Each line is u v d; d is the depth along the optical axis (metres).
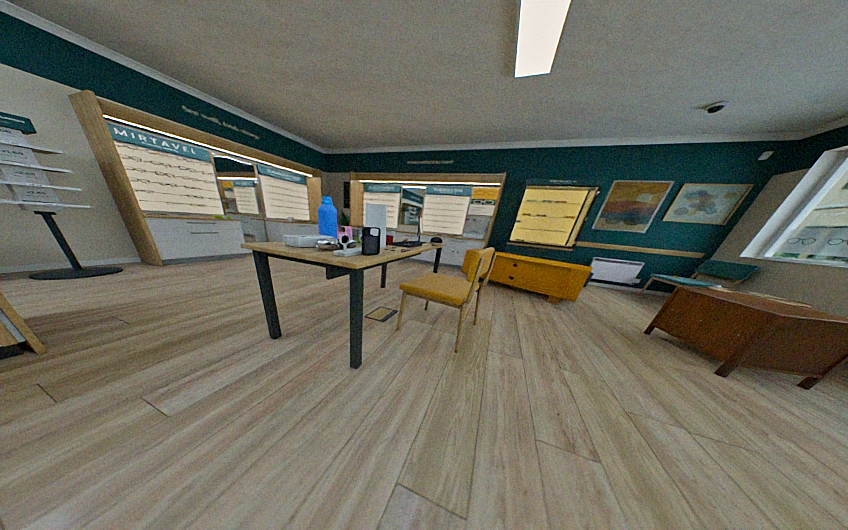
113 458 0.541
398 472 0.567
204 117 2.400
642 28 1.188
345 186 4.056
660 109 1.877
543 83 1.688
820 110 1.708
